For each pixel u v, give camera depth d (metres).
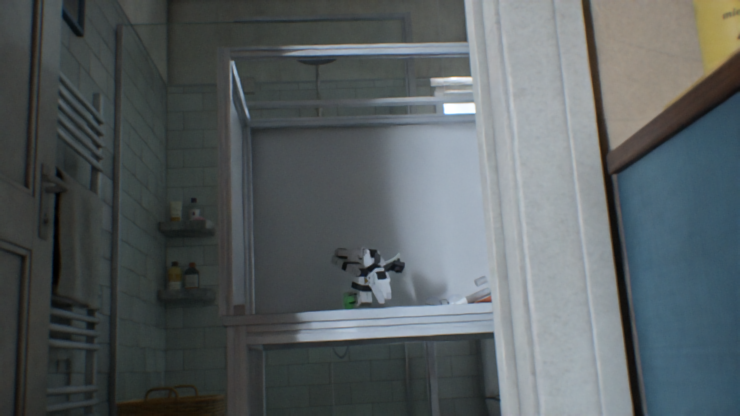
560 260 0.691
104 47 2.707
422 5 3.961
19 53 1.594
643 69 0.750
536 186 0.705
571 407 0.662
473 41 0.803
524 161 0.710
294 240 2.480
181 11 3.876
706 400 0.548
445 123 2.607
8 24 1.546
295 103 2.423
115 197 2.733
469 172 2.578
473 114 2.594
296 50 1.986
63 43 2.275
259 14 3.897
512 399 0.716
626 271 0.703
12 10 1.569
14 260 1.523
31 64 1.653
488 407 3.333
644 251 0.645
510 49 0.735
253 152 2.536
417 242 2.509
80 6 2.403
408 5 3.956
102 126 2.641
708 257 0.537
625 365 0.668
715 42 0.593
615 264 0.704
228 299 1.828
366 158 2.561
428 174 2.565
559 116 0.722
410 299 2.465
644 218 0.642
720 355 0.526
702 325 0.549
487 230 0.773
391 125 2.595
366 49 2.002
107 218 2.654
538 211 0.700
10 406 1.474
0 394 1.434
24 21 1.628
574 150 0.710
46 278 1.645
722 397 0.525
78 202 2.044
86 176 2.443
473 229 2.534
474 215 2.545
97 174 2.361
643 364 0.657
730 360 0.513
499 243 0.750
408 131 2.594
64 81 2.058
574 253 0.693
